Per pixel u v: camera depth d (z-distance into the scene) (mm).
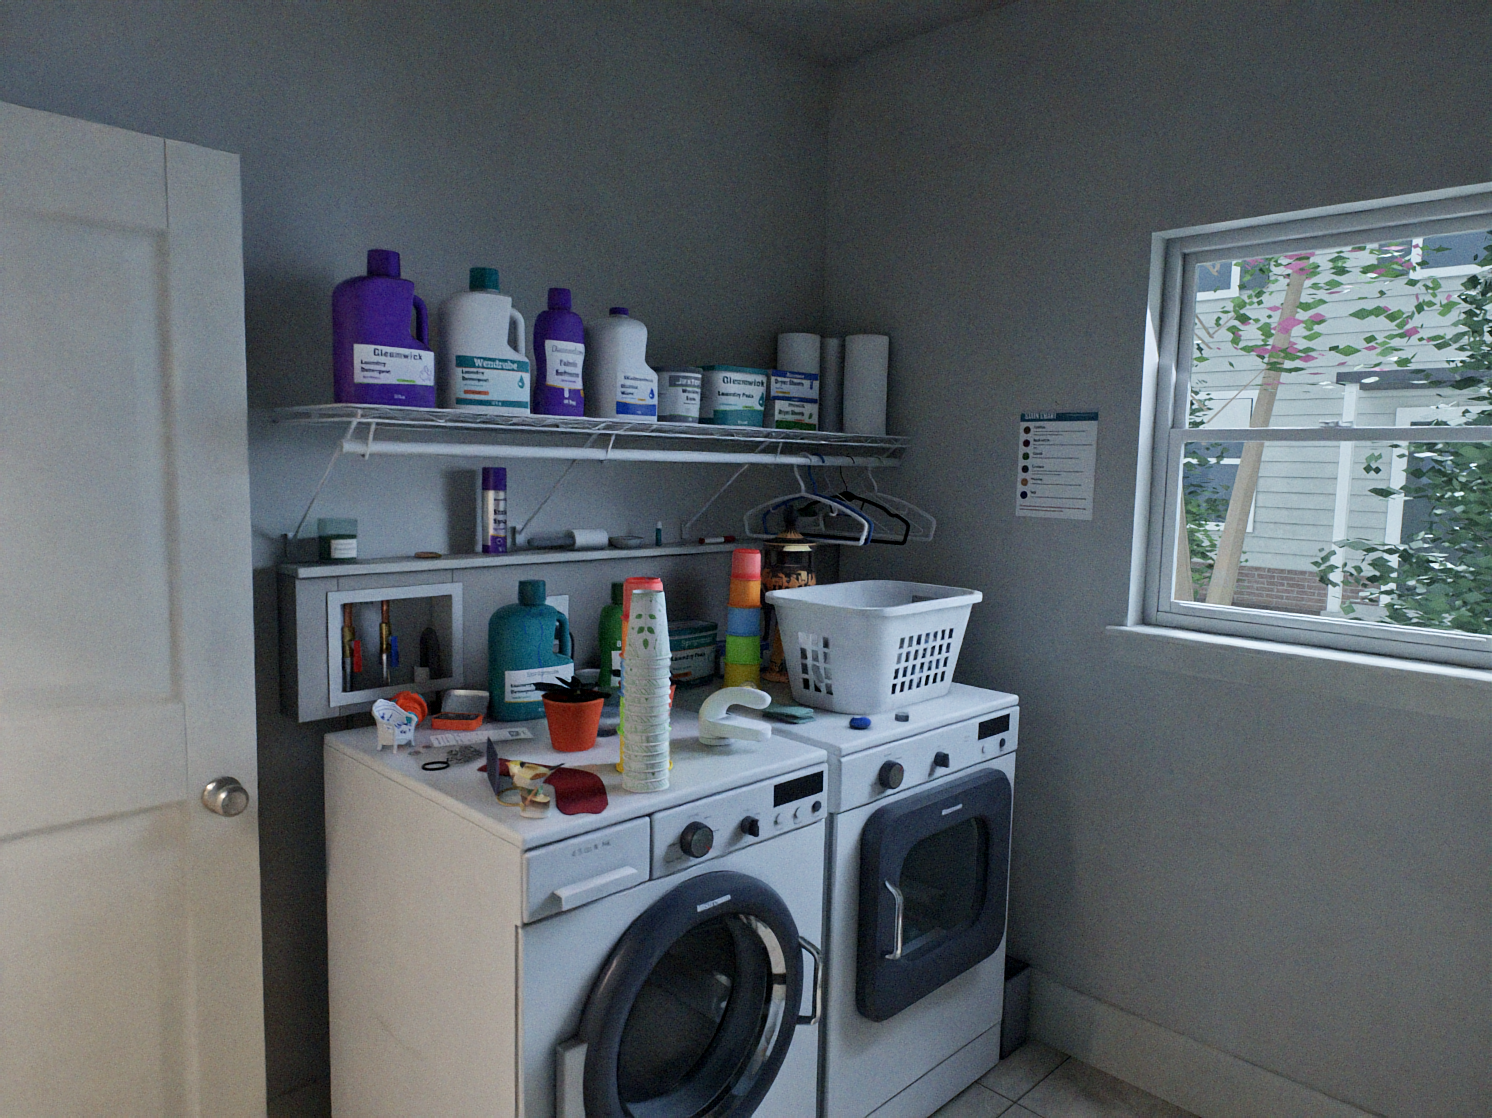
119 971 1671
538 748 1894
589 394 2216
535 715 2100
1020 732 2676
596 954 1569
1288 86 2129
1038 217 2556
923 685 2328
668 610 2612
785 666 2531
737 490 2892
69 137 1519
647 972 1591
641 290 2583
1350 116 2050
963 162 2703
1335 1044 2167
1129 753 2462
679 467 2728
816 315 3065
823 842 1948
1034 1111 2378
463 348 1942
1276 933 2240
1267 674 2211
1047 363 2560
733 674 2395
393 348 1829
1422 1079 2053
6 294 1484
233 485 1727
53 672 1567
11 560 1517
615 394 2177
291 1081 2114
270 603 1997
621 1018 1555
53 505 1548
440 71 2149
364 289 1787
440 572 2144
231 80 1864
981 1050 2467
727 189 2762
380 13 2048
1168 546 2451
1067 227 2501
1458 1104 2011
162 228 1617
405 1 2082
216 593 1723
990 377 2681
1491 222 1980
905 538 2604
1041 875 2654
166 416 1651
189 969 1750
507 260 2303
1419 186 1972
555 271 2396
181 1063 1759
